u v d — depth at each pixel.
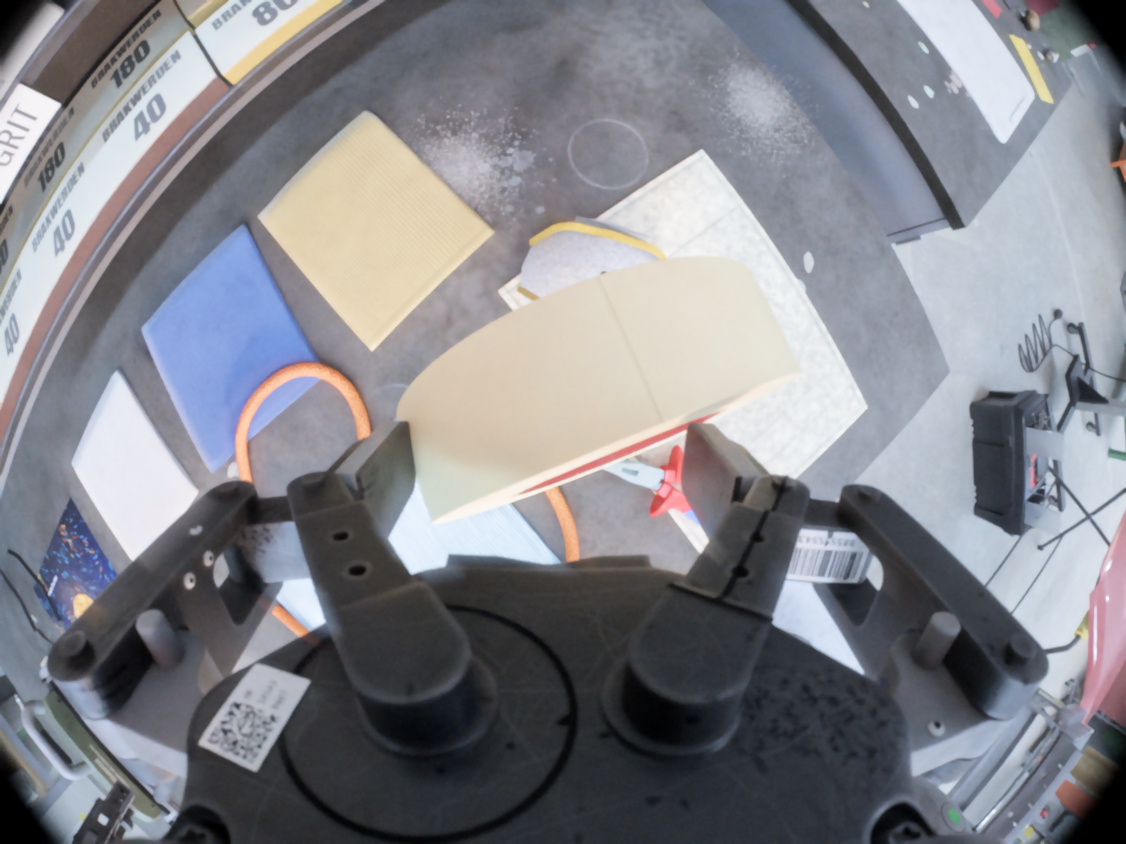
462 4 0.339
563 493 0.405
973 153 0.394
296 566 0.080
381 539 0.058
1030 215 1.356
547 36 0.351
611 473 0.406
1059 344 1.453
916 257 1.330
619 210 0.374
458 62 0.349
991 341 1.402
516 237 0.376
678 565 0.422
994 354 1.410
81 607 0.379
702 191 0.377
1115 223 1.435
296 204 0.352
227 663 0.059
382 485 0.102
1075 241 1.403
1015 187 1.332
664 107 0.369
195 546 0.058
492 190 0.369
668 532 0.417
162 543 0.057
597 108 0.365
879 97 0.392
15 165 0.089
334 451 0.386
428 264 0.368
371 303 0.368
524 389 0.099
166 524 0.373
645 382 0.095
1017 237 1.361
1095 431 1.471
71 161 0.169
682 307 0.100
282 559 0.078
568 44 0.354
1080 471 1.583
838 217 0.393
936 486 1.450
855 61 0.379
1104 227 1.423
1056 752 0.539
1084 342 1.349
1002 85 0.378
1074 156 1.345
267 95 0.335
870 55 0.370
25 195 0.162
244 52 0.174
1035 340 1.422
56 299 0.186
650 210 0.376
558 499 0.393
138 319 0.351
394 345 0.379
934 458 1.433
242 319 0.359
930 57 0.373
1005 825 0.539
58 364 0.343
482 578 0.061
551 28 0.350
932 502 1.457
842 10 0.360
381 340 0.374
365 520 0.062
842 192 0.390
